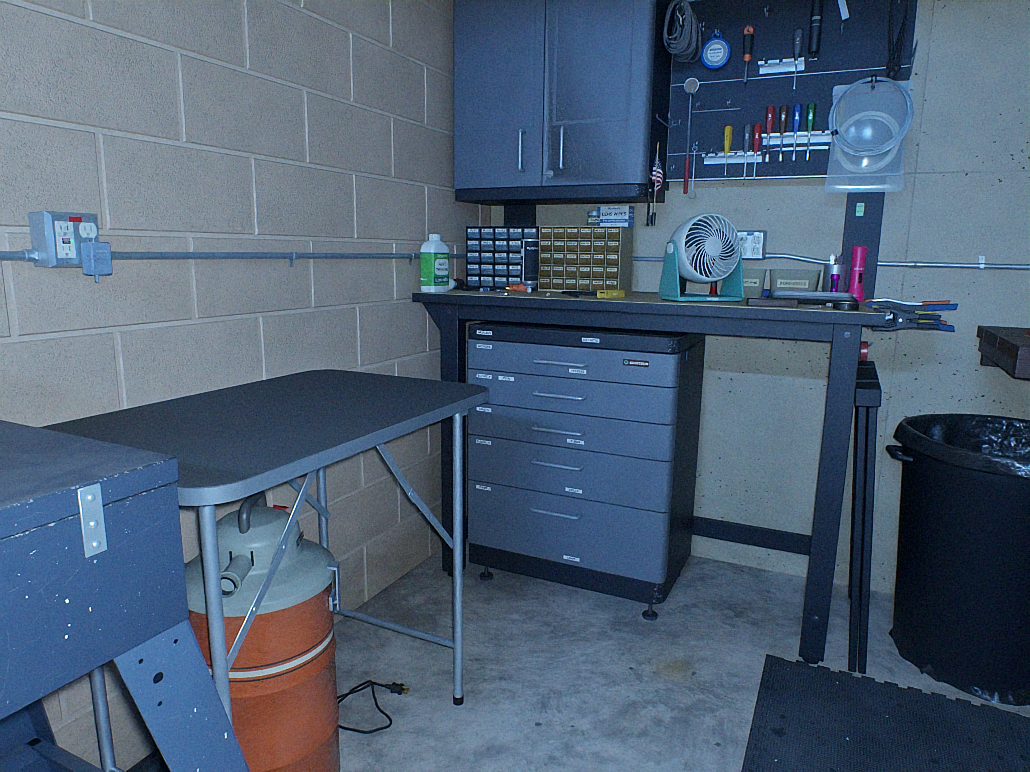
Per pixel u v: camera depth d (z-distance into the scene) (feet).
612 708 5.999
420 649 6.860
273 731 4.400
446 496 8.225
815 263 7.833
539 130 7.780
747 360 8.386
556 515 7.480
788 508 8.467
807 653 6.659
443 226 8.479
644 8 7.063
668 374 6.801
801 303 6.779
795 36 7.212
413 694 6.153
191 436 4.039
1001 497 5.754
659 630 7.268
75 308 4.488
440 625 7.312
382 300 7.507
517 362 7.508
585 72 7.442
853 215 7.391
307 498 6.081
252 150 5.688
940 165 7.182
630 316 6.892
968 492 5.928
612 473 7.239
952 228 7.231
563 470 7.485
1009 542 5.790
